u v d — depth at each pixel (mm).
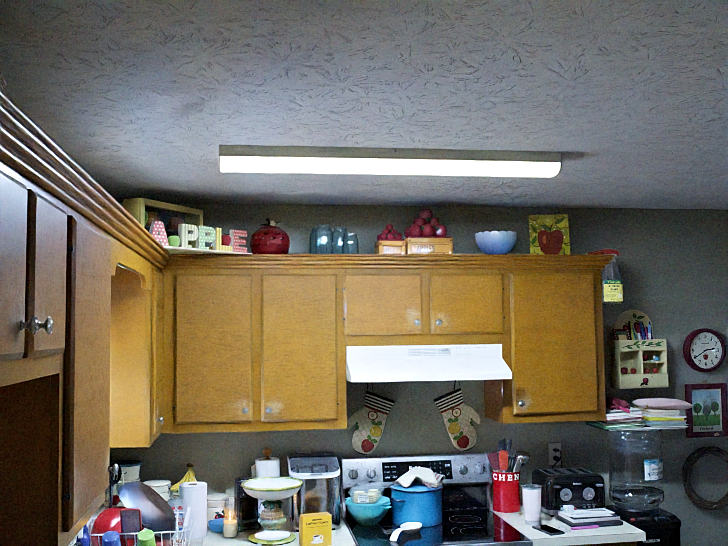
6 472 1642
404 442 4057
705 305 4346
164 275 3653
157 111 2290
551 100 2224
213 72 1947
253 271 3712
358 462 3939
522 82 2056
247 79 2006
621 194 3858
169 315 3643
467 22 1643
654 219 4341
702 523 4249
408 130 2552
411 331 3775
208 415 3614
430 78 2016
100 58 1832
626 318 4268
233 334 3657
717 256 4378
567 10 1583
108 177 3277
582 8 1573
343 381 3732
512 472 3950
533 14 1602
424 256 3786
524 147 2813
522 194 3831
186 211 3686
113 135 2567
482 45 1780
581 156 2973
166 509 3225
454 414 4087
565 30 1691
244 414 3637
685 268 4345
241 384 3646
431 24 1652
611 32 1704
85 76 1961
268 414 3652
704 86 2099
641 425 3907
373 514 3665
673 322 4312
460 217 4187
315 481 3618
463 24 1654
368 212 4120
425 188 3635
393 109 2302
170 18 1601
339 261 3744
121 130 2503
